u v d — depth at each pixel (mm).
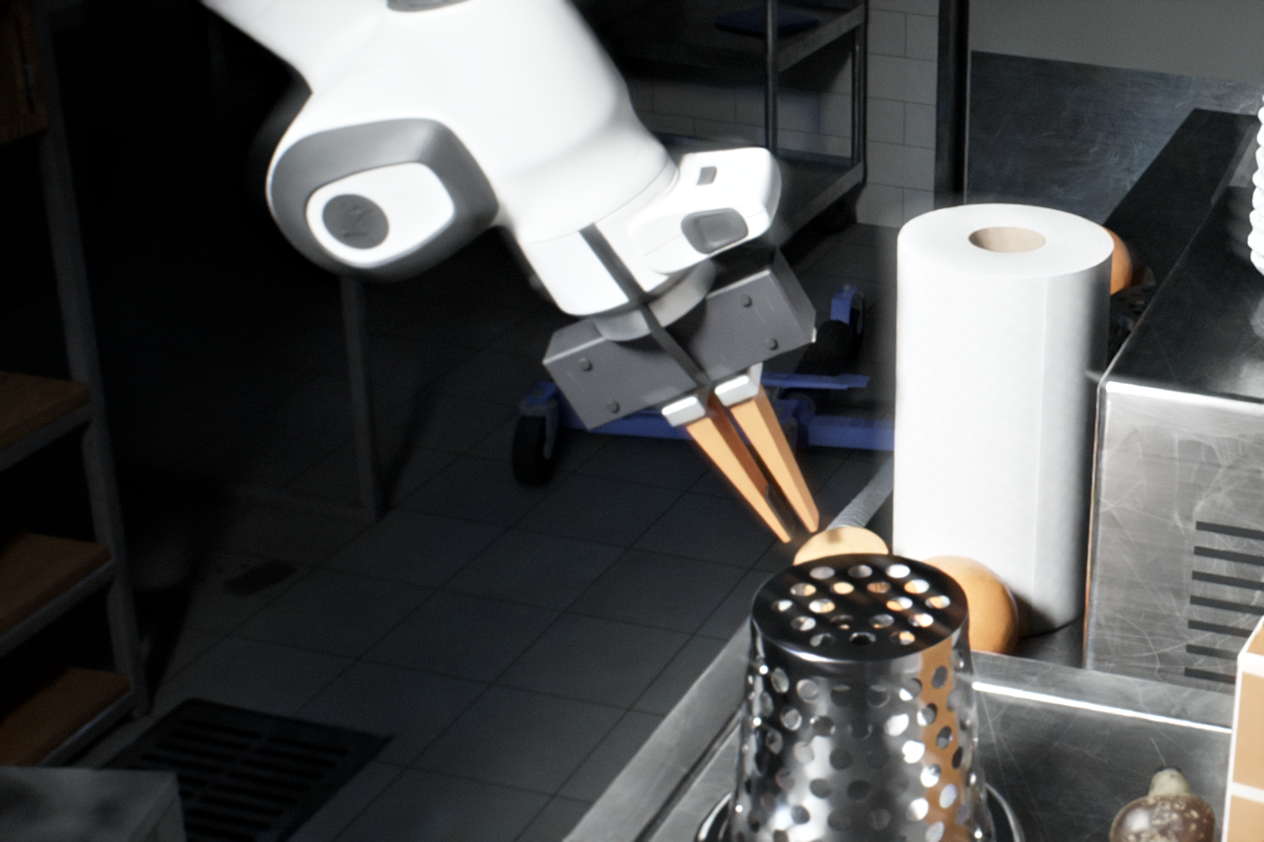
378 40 943
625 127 986
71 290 2318
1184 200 1949
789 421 3168
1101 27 4244
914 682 829
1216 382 956
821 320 3923
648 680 2696
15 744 2364
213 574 2877
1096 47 4262
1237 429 945
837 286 4098
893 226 4451
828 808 638
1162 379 955
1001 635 1081
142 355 3559
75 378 2362
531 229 982
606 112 970
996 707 816
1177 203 1939
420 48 930
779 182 1032
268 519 3038
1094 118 4317
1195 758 792
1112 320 1348
